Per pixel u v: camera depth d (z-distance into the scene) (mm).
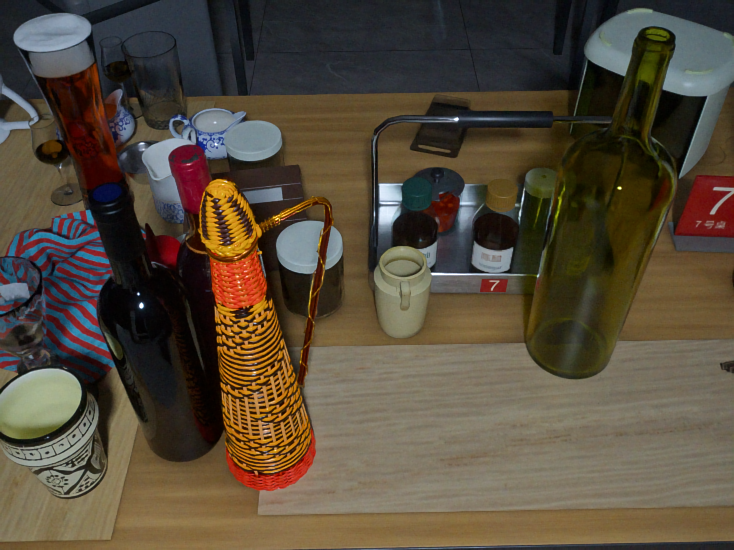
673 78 909
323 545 658
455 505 680
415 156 1061
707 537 659
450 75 2646
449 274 844
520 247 920
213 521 674
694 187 876
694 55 936
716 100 951
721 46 951
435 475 702
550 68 2673
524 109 1144
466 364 794
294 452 672
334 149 1075
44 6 1729
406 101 1163
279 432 646
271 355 587
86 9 1649
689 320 839
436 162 1051
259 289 543
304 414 686
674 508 679
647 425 739
